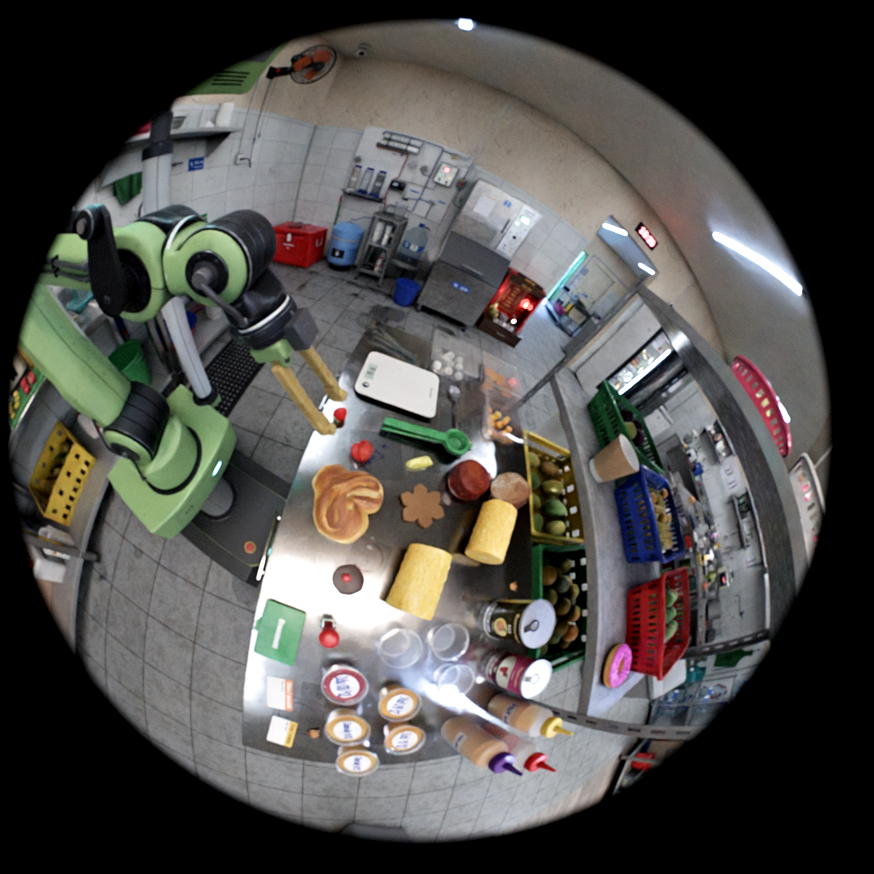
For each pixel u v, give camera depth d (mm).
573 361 3445
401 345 745
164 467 317
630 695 532
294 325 192
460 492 517
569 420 598
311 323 216
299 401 269
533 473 943
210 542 697
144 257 69
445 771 406
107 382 168
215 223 89
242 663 547
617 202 1314
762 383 139
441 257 1891
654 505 453
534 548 652
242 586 763
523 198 1697
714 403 351
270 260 163
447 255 1883
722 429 2157
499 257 1895
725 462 2083
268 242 141
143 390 253
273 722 150
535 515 826
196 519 654
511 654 342
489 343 2731
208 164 525
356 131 1170
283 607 286
